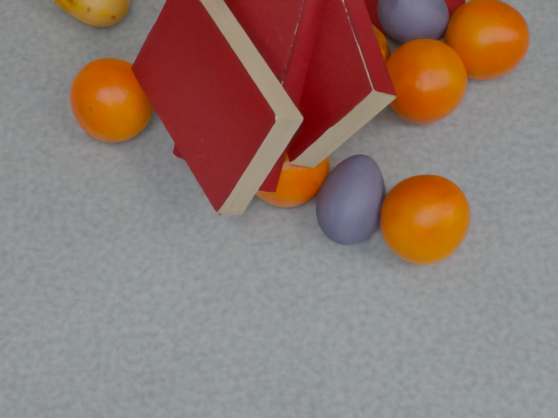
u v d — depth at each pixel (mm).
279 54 987
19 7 1194
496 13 1090
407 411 985
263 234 1066
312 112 988
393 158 1104
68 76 1152
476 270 1047
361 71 947
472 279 1043
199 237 1066
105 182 1094
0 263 1055
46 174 1099
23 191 1090
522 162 1100
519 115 1125
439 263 1051
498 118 1124
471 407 986
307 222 1072
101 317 1029
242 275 1047
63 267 1052
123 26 1181
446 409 985
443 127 1120
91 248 1061
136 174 1098
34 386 999
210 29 989
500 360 1006
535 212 1075
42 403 991
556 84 1142
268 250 1059
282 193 1030
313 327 1022
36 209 1081
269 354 1011
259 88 945
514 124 1120
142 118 1077
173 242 1063
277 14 991
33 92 1144
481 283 1041
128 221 1074
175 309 1032
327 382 998
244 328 1022
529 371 1001
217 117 985
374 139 1114
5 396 995
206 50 994
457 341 1015
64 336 1020
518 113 1126
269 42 996
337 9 977
